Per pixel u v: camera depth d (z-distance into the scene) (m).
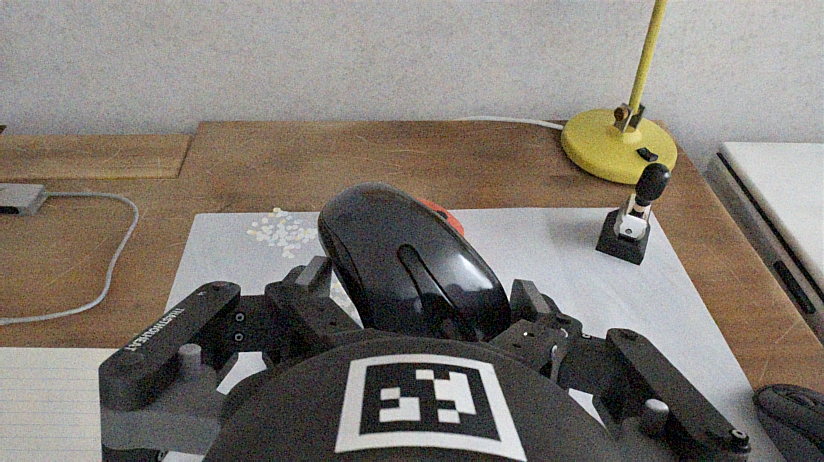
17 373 0.370
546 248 0.471
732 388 0.381
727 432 0.104
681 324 0.419
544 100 0.626
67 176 0.520
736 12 0.557
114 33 0.536
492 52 0.576
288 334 0.138
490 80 0.602
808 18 0.567
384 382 0.064
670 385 0.124
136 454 0.107
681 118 0.658
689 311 0.429
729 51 0.592
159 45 0.548
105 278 0.433
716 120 0.664
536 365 0.122
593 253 0.470
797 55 0.600
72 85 0.577
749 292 0.447
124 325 0.402
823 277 0.455
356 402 0.061
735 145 0.588
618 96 0.628
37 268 0.438
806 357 0.403
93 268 0.440
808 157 0.577
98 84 0.577
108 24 0.529
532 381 0.073
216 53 0.558
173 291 0.425
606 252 0.468
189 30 0.538
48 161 0.535
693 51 0.589
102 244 0.459
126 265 0.443
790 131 0.684
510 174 0.547
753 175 0.551
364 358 0.072
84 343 0.390
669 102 0.639
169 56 0.558
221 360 0.150
